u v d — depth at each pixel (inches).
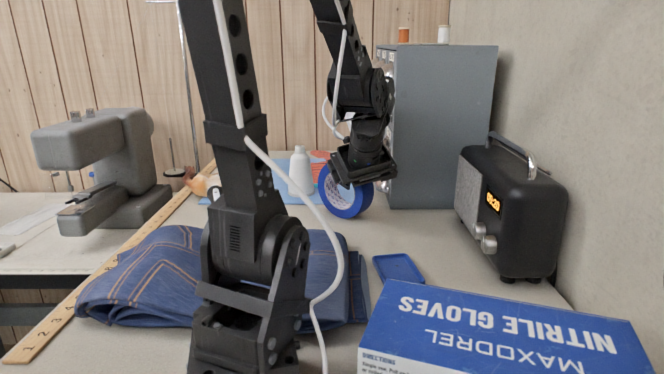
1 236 42.48
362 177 28.60
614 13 19.61
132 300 19.43
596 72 20.98
